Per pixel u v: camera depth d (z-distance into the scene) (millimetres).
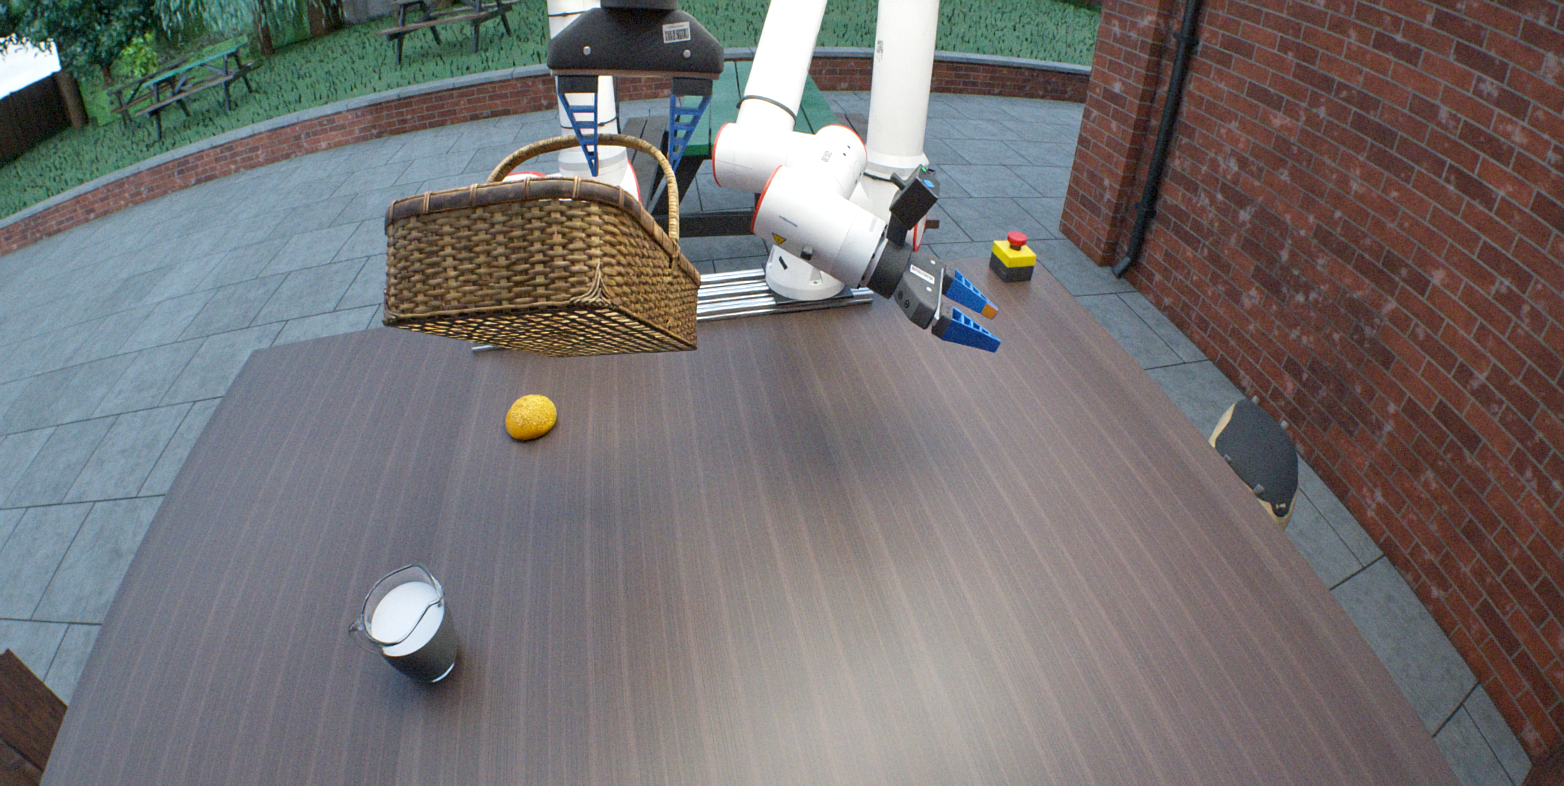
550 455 797
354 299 2820
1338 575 1665
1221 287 2525
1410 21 1343
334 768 449
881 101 875
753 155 745
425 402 866
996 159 4654
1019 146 4999
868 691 570
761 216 665
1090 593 655
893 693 569
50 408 1984
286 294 2871
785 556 694
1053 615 634
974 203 3892
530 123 5182
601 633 605
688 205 3679
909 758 518
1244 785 464
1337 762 460
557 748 507
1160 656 586
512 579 645
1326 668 547
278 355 944
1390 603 1547
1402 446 1639
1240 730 509
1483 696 1199
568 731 521
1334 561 1713
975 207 3839
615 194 351
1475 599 1302
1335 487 1958
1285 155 2047
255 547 627
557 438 822
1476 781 1005
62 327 2611
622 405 881
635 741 520
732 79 3122
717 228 2613
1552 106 909
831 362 976
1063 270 3242
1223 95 2316
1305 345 2080
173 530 620
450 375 918
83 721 385
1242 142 2264
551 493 747
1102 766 500
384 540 665
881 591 661
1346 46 1639
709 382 928
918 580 672
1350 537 1789
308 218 3701
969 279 1202
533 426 804
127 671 451
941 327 632
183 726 431
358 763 459
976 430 865
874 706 558
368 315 2705
